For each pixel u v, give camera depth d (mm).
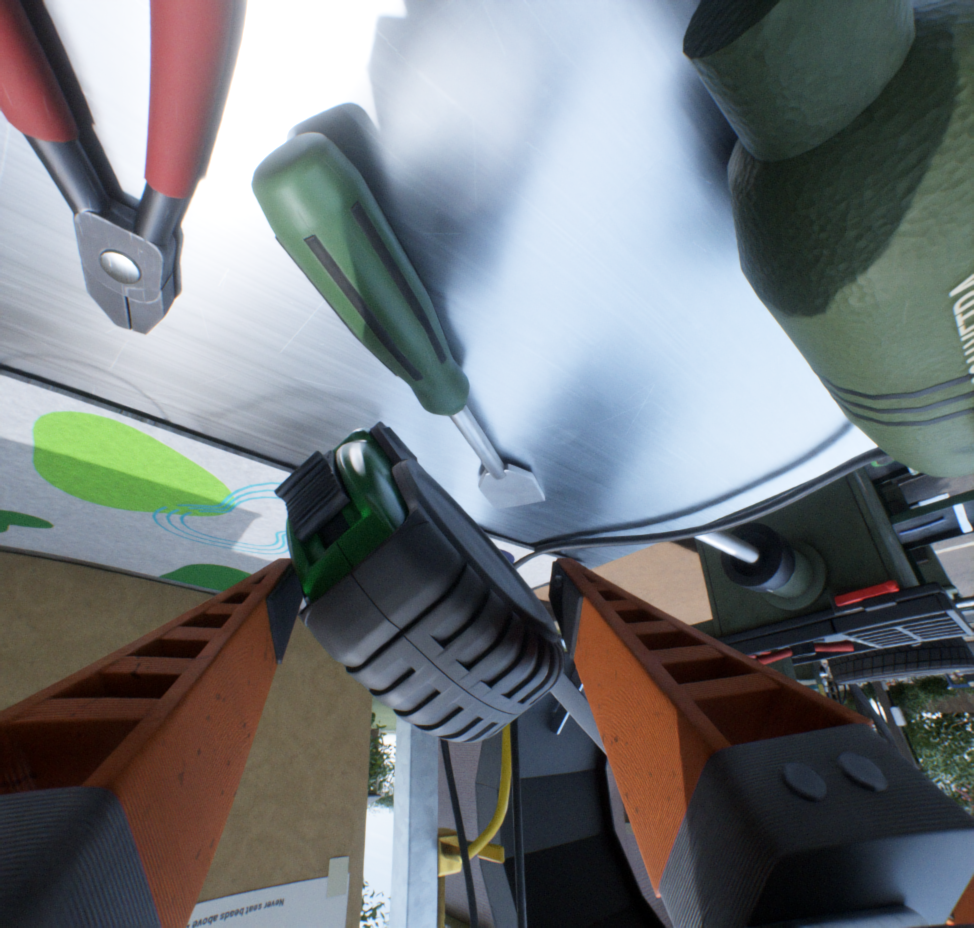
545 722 1151
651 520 305
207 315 149
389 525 86
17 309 141
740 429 218
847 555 966
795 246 85
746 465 248
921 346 92
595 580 99
